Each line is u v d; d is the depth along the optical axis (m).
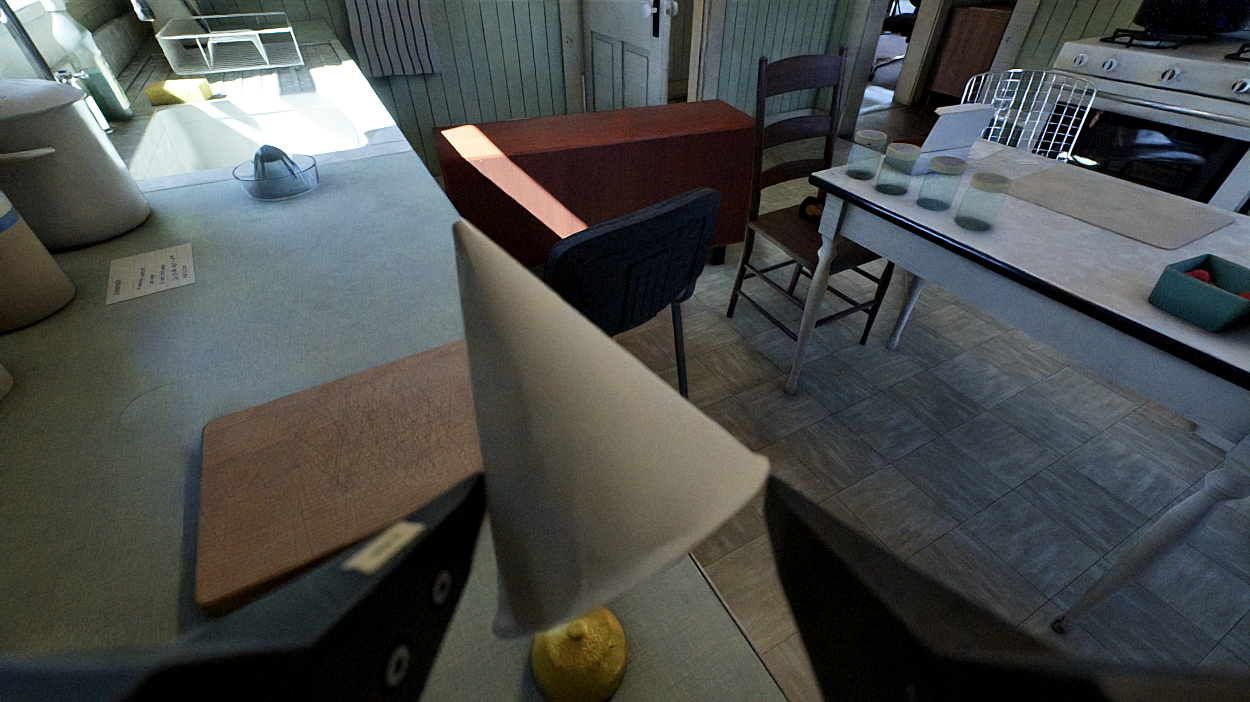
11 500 0.425
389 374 0.511
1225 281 0.882
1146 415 1.734
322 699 0.069
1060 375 1.884
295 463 0.428
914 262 1.241
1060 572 1.323
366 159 1.015
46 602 0.362
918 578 0.081
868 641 0.080
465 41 2.688
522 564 0.105
